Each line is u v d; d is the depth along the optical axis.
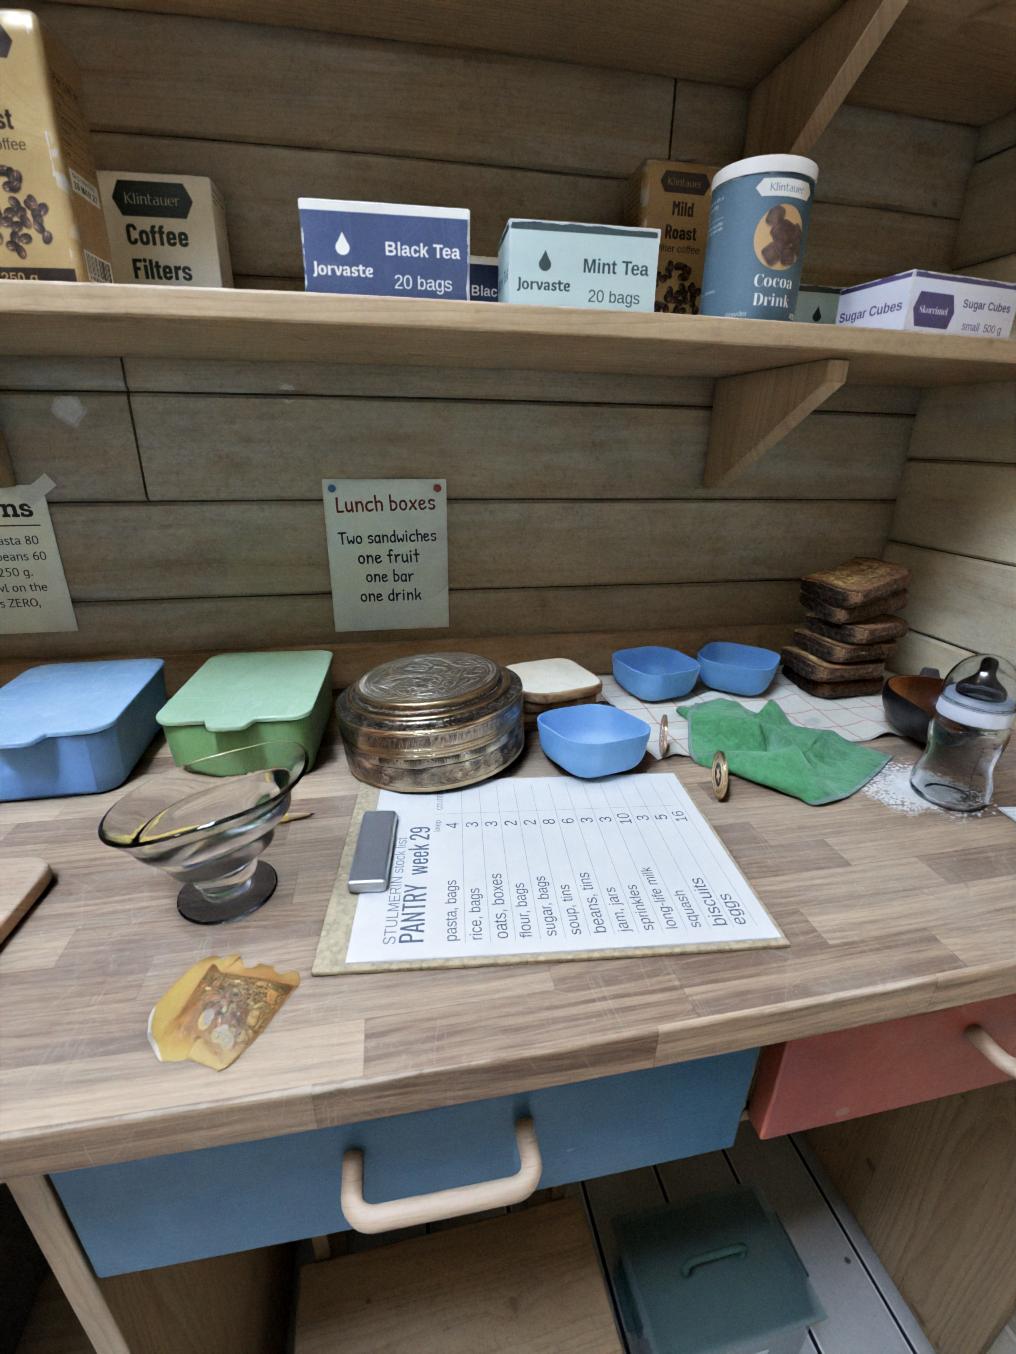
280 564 0.728
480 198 0.630
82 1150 0.285
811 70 0.545
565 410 0.726
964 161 0.707
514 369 0.698
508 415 0.716
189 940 0.387
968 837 0.502
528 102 0.608
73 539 0.674
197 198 0.523
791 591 0.878
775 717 0.686
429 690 0.557
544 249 0.486
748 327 0.492
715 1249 0.819
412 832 0.491
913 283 0.534
